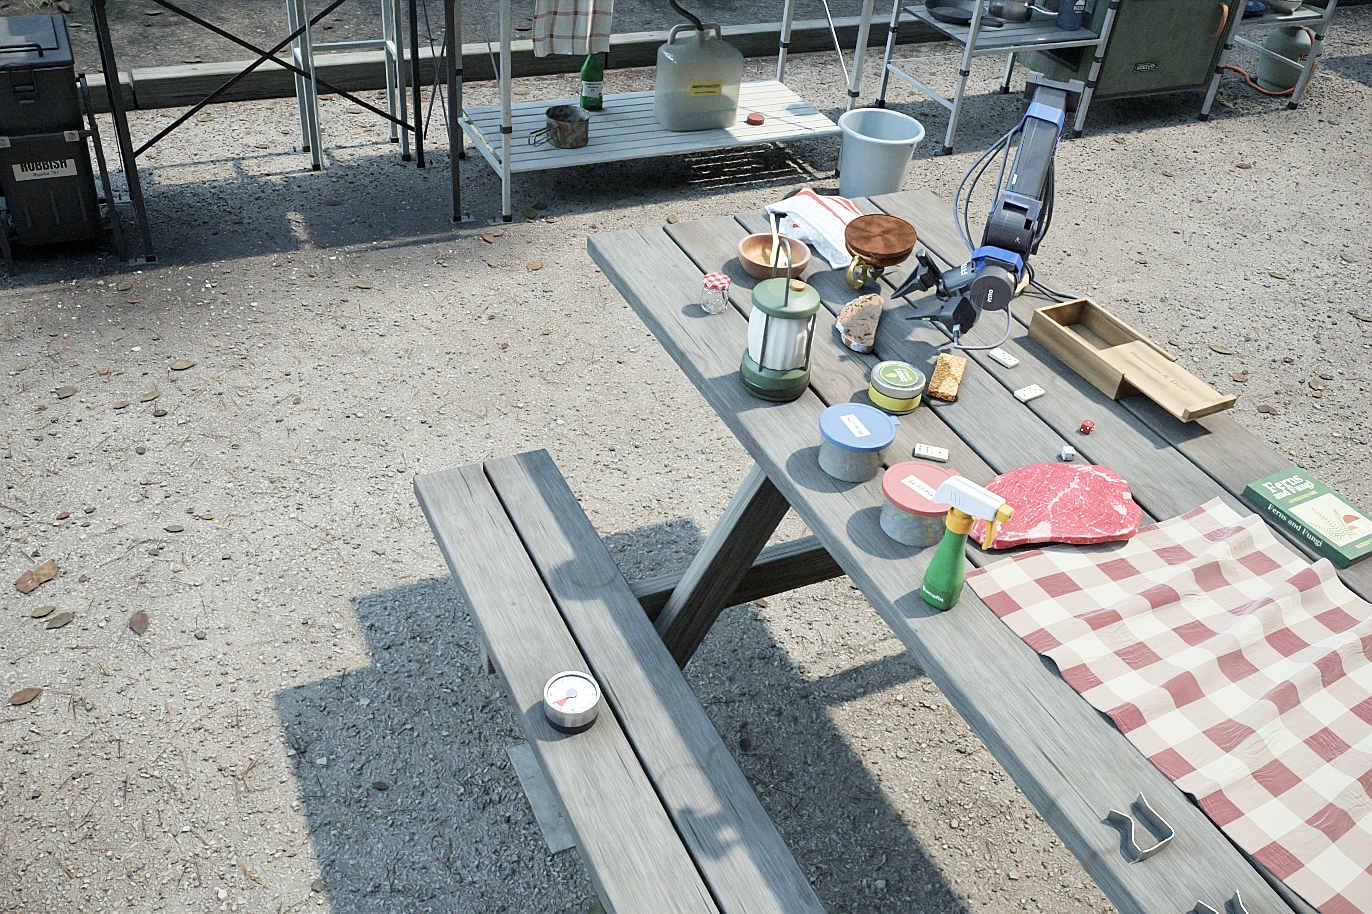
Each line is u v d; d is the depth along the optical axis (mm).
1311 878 1275
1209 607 1596
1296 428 3327
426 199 3977
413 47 3906
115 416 2941
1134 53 4757
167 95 4351
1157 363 1985
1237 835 1310
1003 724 1409
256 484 2786
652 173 4276
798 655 2502
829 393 1921
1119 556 1663
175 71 4352
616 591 1975
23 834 2033
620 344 3381
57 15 3406
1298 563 1681
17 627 2389
